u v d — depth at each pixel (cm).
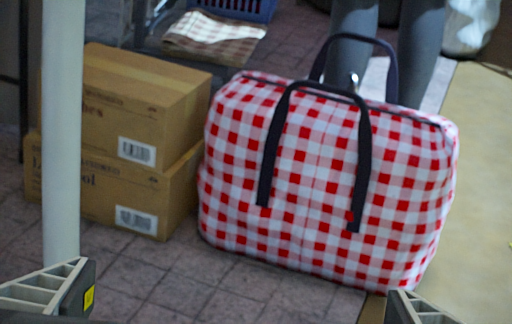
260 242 161.2
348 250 155.1
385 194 147.8
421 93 197.1
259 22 241.5
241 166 154.5
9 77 179.3
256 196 155.4
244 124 151.4
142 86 158.8
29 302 16.1
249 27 235.7
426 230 150.4
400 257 152.9
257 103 152.7
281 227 157.3
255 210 156.8
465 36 279.8
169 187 160.5
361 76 185.8
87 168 164.5
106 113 158.2
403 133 148.4
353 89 184.4
